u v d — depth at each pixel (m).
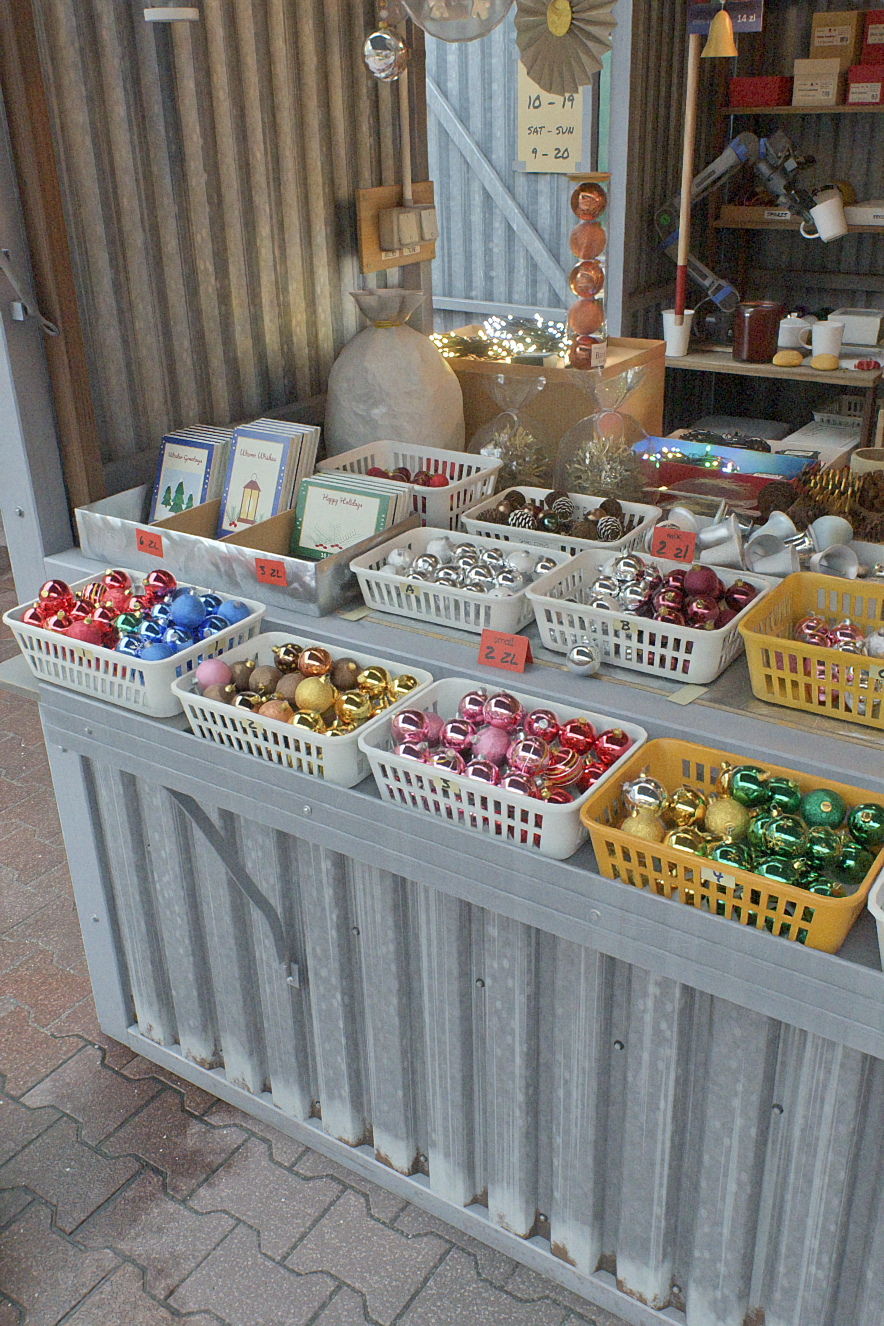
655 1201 1.573
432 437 2.033
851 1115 1.343
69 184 1.772
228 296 2.088
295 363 2.284
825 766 1.198
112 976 2.142
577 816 1.112
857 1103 1.337
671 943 1.036
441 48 3.300
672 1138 1.518
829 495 1.772
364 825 1.200
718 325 3.418
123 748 1.382
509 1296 1.736
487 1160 1.766
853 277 3.679
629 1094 1.527
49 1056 2.192
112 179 1.834
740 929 0.989
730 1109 1.441
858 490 1.703
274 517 1.730
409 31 2.287
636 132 3.231
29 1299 1.750
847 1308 1.479
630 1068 1.509
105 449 1.937
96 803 1.995
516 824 1.132
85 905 2.103
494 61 3.224
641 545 1.620
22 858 2.765
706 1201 1.521
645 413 2.196
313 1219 1.861
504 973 1.573
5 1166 1.970
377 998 1.742
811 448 2.132
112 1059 2.181
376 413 2.025
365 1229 1.843
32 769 3.134
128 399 1.962
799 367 3.187
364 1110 1.894
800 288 3.823
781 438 3.603
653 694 1.344
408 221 2.300
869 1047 0.961
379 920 1.675
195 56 1.921
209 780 1.314
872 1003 0.941
